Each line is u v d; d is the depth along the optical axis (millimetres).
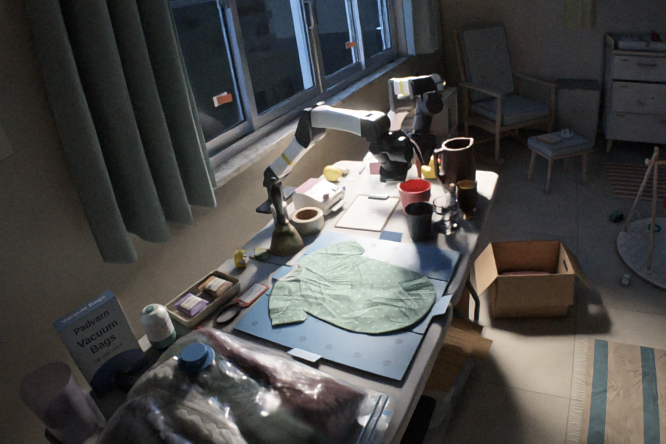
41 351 994
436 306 1009
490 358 1733
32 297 969
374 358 901
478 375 1668
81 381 1105
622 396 1392
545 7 3393
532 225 2553
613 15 3120
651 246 1892
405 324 969
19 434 933
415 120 1372
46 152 973
